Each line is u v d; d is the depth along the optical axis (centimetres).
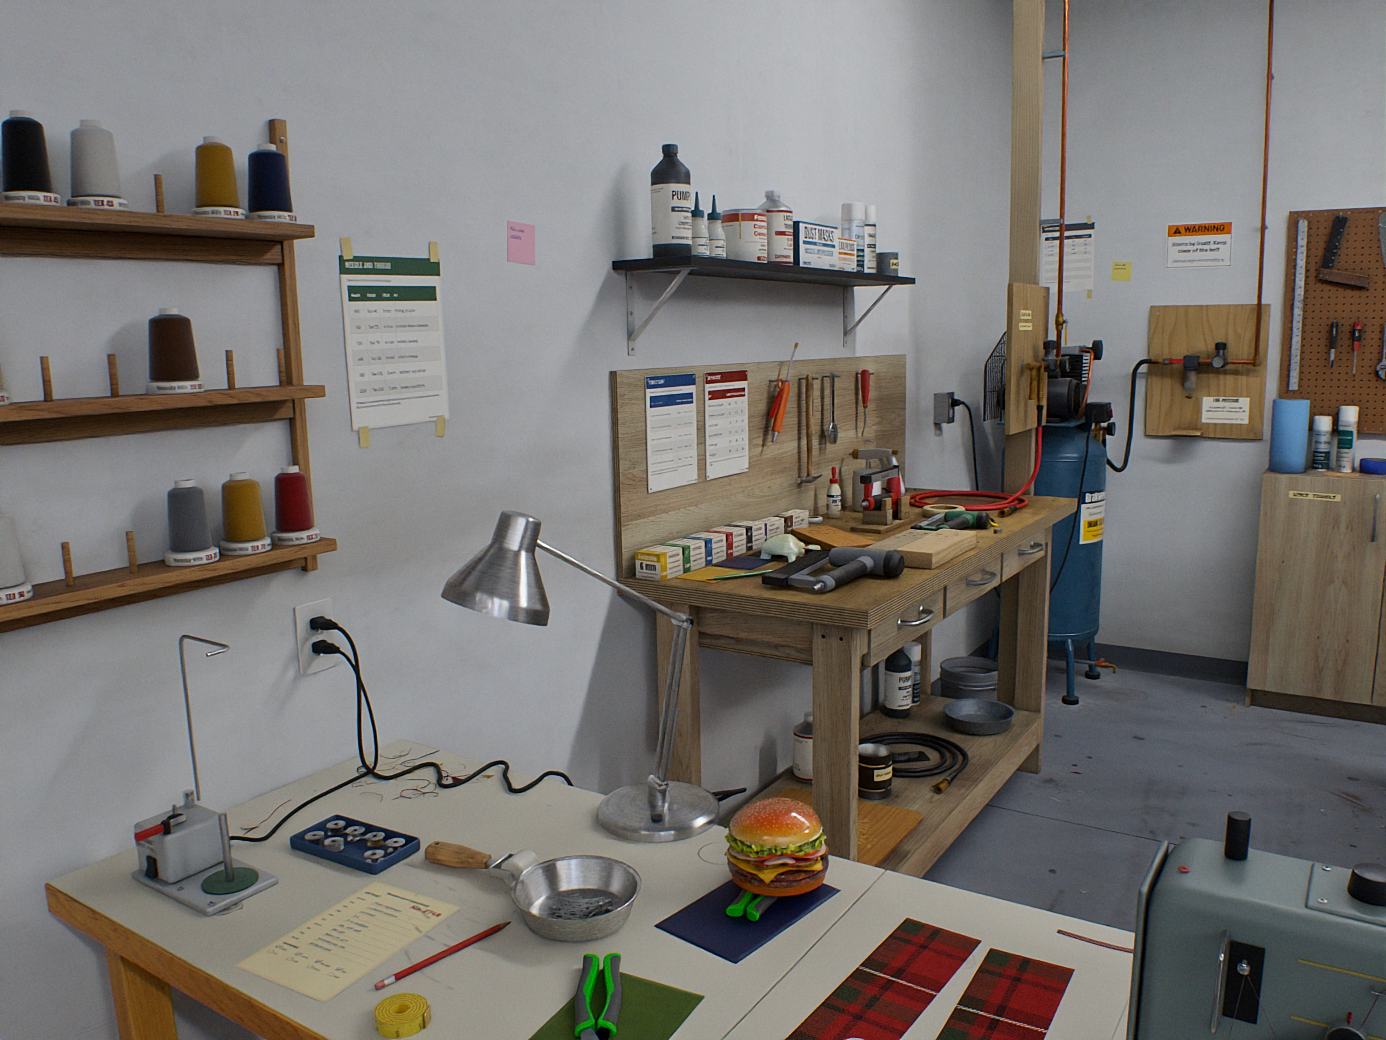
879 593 216.9
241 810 152.4
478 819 149.0
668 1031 101.7
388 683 183.5
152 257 140.7
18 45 125.0
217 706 156.0
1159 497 434.2
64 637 136.2
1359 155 376.5
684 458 250.8
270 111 155.2
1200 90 401.8
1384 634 370.7
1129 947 113.8
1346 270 382.8
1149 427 430.5
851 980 109.4
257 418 156.3
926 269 373.1
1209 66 398.7
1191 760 353.6
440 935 119.4
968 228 405.7
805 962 113.1
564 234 212.5
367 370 174.3
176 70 142.4
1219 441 418.4
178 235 143.5
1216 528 424.0
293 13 156.7
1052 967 110.5
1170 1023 73.8
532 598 128.7
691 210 232.5
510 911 124.5
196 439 150.0
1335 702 386.8
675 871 133.5
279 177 148.6
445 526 192.0
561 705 223.5
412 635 187.4
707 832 144.0
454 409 191.5
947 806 276.0
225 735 157.5
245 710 160.1
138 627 144.8
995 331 441.6
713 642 241.1
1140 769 347.7
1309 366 396.4
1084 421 405.2
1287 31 382.4
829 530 276.9
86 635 138.7
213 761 156.0
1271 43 380.2
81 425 134.6
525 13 197.9
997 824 311.6
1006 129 435.6
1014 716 326.3
